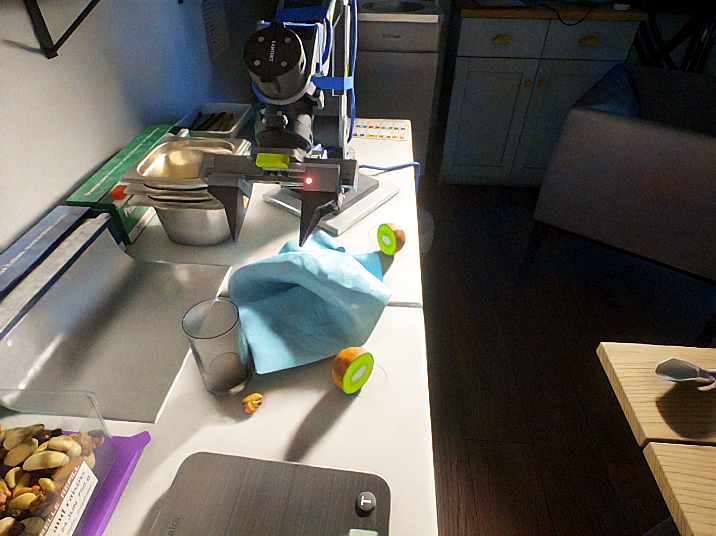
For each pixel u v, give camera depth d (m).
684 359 0.551
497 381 1.426
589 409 1.348
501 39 1.903
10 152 0.678
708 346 1.548
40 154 0.737
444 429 1.292
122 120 0.962
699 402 0.503
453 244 2.013
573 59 1.964
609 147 1.359
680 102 1.632
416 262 0.732
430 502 0.435
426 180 2.491
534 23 1.875
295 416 0.507
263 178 0.502
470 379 1.431
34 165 0.726
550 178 1.522
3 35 0.655
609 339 1.570
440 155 2.370
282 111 0.492
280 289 0.665
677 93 1.639
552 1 2.026
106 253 0.688
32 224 0.728
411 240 0.781
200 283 0.686
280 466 0.443
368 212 0.842
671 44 2.164
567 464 1.213
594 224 1.510
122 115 0.961
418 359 0.573
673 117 1.650
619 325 1.624
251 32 1.826
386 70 2.008
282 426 0.497
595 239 1.539
